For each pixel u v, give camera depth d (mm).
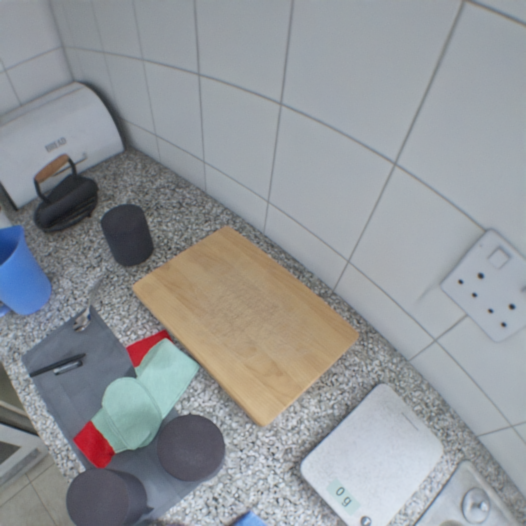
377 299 494
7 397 1029
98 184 726
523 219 221
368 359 525
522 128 165
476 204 257
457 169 248
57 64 661
